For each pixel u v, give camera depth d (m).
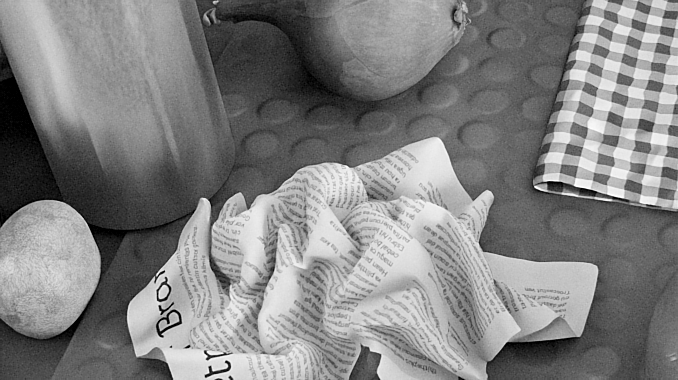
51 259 0.470
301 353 0.452
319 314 0.477
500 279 0.495
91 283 0.489
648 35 0.591
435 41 0.547
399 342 0.461
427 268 0.454
